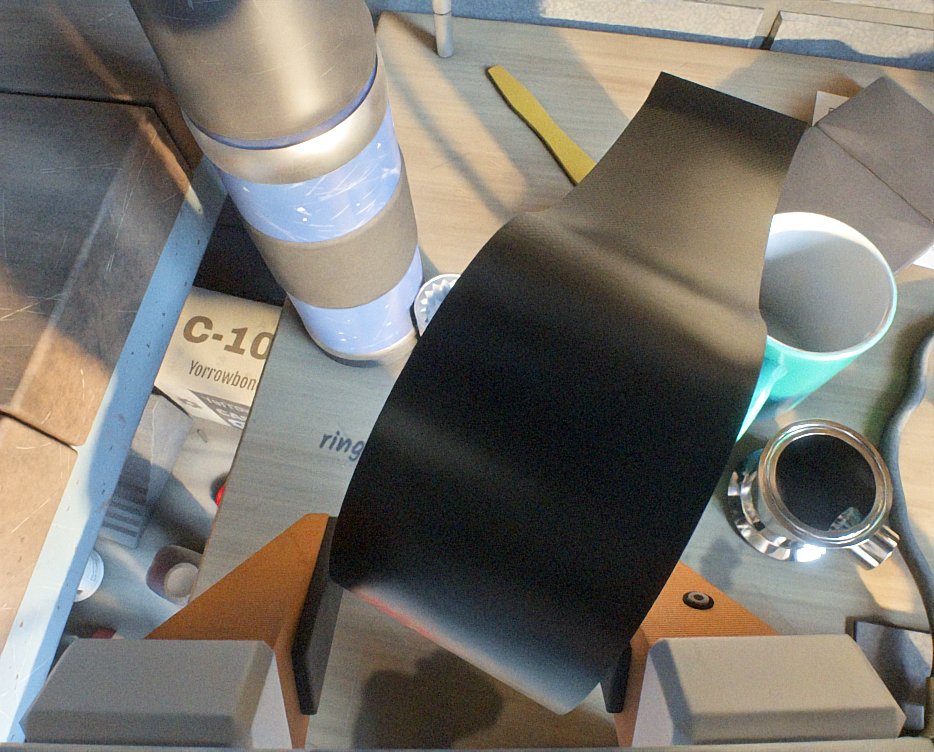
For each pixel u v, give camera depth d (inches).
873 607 13.64
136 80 15.96
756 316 3.53
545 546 2.82
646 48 19.46
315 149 9.33
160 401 36.04
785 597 13.83
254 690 2.50
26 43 16.72
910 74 18.59
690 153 5.55
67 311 14.03
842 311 13.75
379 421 2.95
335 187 10.19
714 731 2.32
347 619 14.23
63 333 14.02
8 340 13.57
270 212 10.56
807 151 17.02
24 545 13.91
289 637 3.10
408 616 3.38
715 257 4.36
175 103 16.47
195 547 37.24
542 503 2.80
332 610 3.74
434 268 17.19
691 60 19.20
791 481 14.69
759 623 2.95
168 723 2.35
